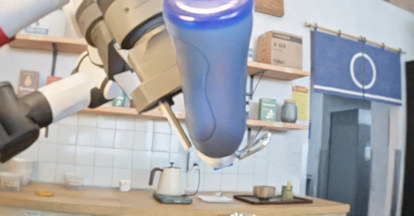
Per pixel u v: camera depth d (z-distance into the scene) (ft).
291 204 6.092
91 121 6.661
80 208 4.662
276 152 7.881
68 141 6.493
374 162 12.409
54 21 6.548
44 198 4.691
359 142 19.178
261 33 7.973
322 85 8.240
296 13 8.332
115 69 2.105
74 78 2.823
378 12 9.312
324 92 8.240
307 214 5.786
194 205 5.495
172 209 5.075
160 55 1.289
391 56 9.131
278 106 7.975
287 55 7.340
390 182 9.315
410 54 9.650
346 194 19.607
